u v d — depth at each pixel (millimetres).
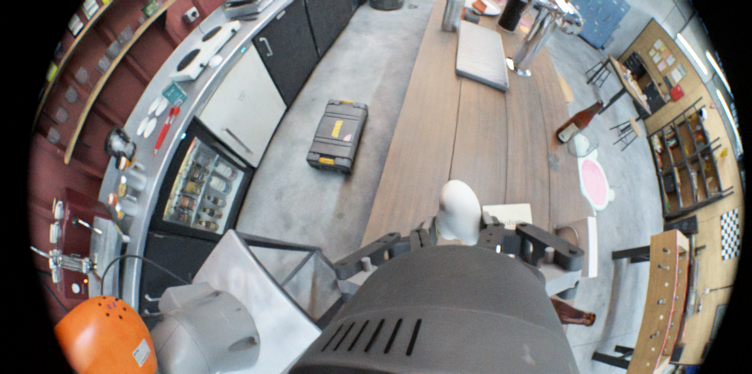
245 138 1241
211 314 326
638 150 1906
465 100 591
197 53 721
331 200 1516
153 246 609
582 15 2239
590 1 1789
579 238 382
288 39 1248
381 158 1620
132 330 103
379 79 1862
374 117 1728
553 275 73
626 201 1607
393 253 148
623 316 1182
